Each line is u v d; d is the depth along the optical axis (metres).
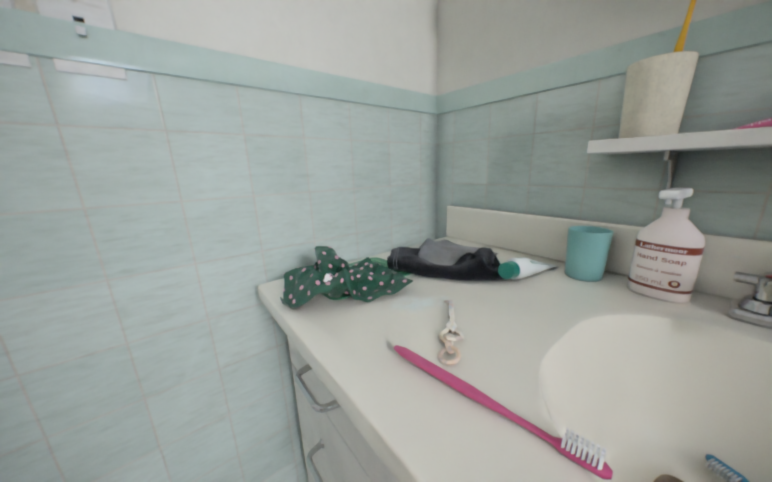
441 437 0.207
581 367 0.343
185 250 0.466
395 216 0.745
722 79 0.381
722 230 0.406
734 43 0.366
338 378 0.269
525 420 0.212
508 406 0.232
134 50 0.385
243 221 0.514
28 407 0.385
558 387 0.303
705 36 0.384
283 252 0.572
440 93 0.754
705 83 0.393
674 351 0.354
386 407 0.234
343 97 0.589
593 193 0.521
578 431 0.317
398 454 0.198
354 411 0.243
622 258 0.492
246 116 0.487
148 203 0.426
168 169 0.434
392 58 0.655
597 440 0.334
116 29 0.375
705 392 0.335
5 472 0.383
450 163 0.767
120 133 0.394
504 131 0.632
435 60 0.740
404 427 0.216
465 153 0.723
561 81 0.525
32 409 0.388
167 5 0.403
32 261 0.364
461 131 0.720
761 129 0.302
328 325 0.360
